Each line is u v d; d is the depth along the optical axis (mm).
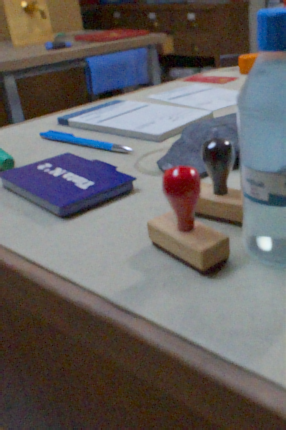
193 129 488
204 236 295
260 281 282
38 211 381
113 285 284
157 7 3744
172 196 284
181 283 283
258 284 279
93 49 1913
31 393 452
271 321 249
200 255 282
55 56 1785
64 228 353
